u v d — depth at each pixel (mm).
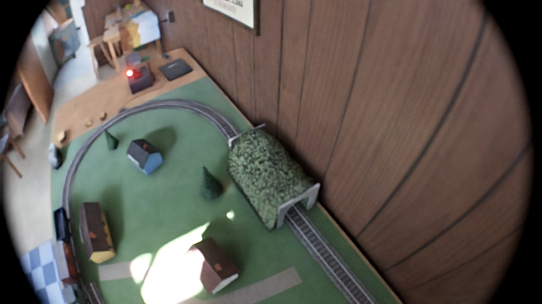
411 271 529
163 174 870
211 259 599
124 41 1946
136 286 603
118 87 1250
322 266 667
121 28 1898
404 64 347
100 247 597
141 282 614
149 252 681
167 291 607
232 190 836
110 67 2931
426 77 320
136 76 1154
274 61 703
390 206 533
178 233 730
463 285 356
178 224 750
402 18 300
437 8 233
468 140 289
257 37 716
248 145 763
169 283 624
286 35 592
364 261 675
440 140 345
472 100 256
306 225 751
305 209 794
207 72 1337
